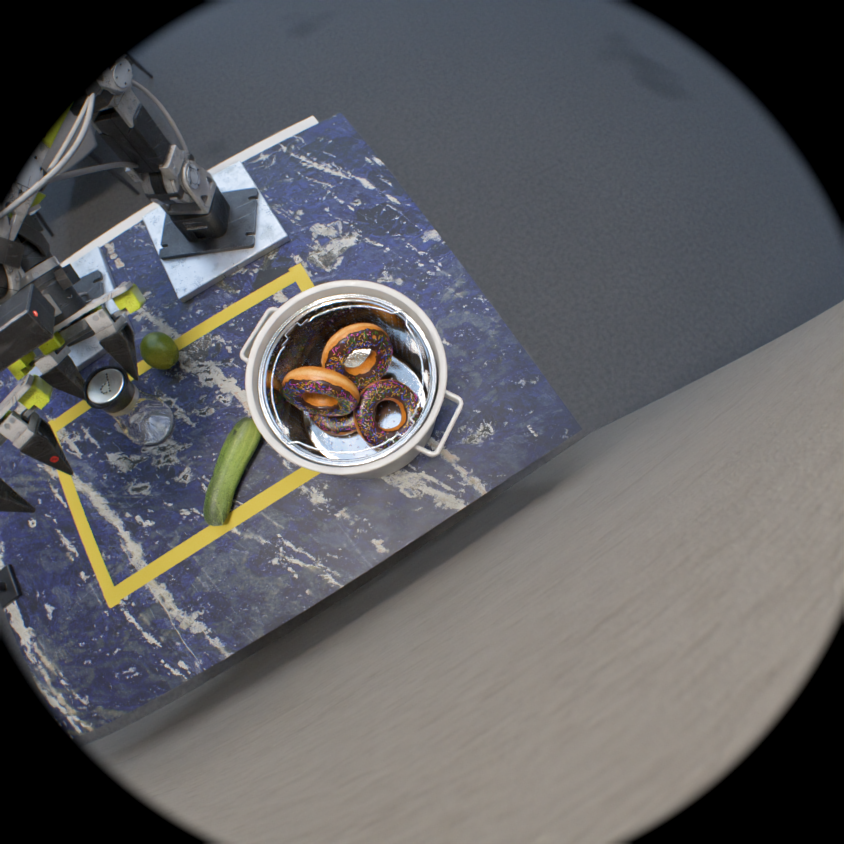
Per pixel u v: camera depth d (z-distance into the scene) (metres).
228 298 0.687
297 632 1.096
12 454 0.634
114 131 0.442
